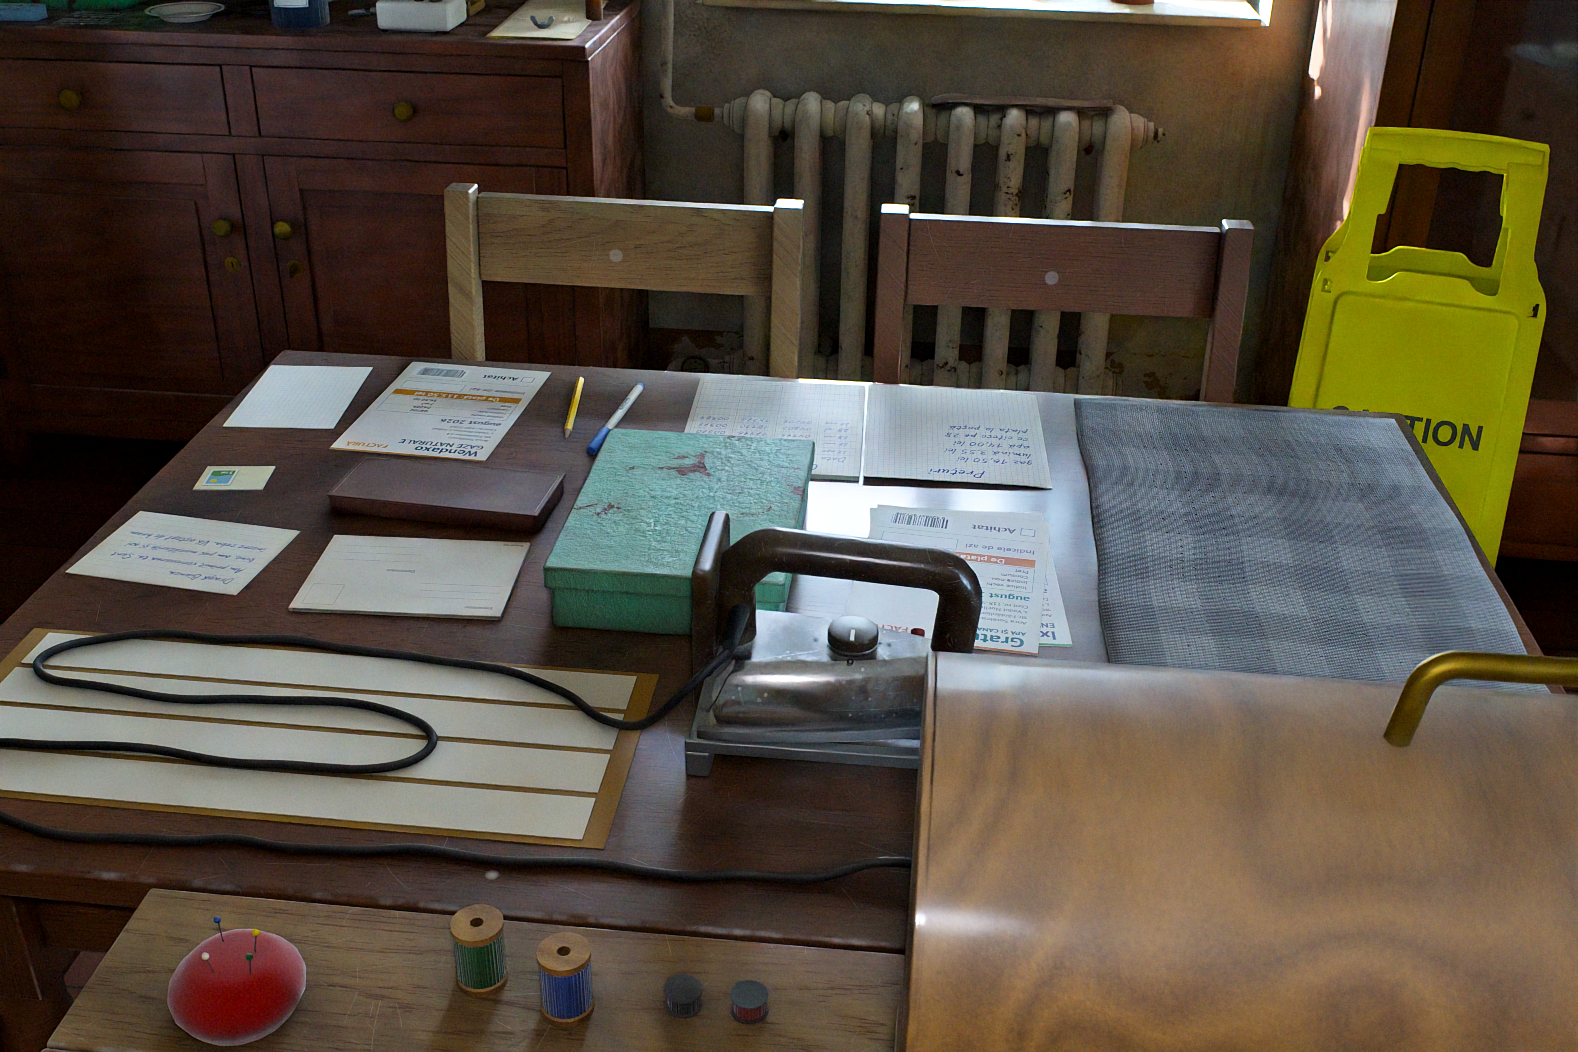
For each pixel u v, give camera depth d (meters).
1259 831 0.514
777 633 1.027
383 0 2.535
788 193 3.042
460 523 1.296
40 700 1.063
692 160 3.029
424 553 1.250
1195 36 2.826
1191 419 1.503
